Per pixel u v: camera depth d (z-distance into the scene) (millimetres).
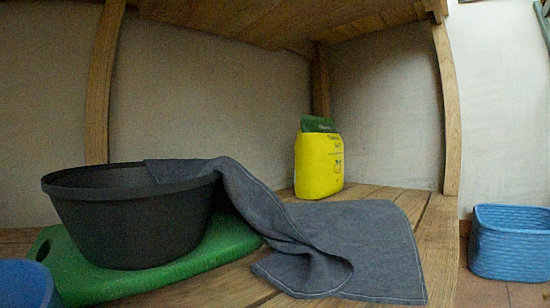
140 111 458
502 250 240
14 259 56
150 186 168
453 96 468
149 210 175
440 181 572
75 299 110
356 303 171
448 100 482
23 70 224
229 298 191
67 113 325
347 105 863
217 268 252
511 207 333
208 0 375
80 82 342
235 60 652
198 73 566
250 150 701
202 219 262
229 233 316
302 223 337
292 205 536
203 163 373
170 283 199
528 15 233
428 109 600
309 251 231
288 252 257
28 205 243
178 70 523
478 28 405
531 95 295
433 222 336
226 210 455
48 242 179
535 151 296
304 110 896
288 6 418
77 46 322
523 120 329
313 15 454
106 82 336
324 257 251
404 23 613
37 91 262
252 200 318
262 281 227
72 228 145
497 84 392
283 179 810
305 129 590
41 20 231
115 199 146
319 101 872
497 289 208
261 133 733
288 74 827
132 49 427
